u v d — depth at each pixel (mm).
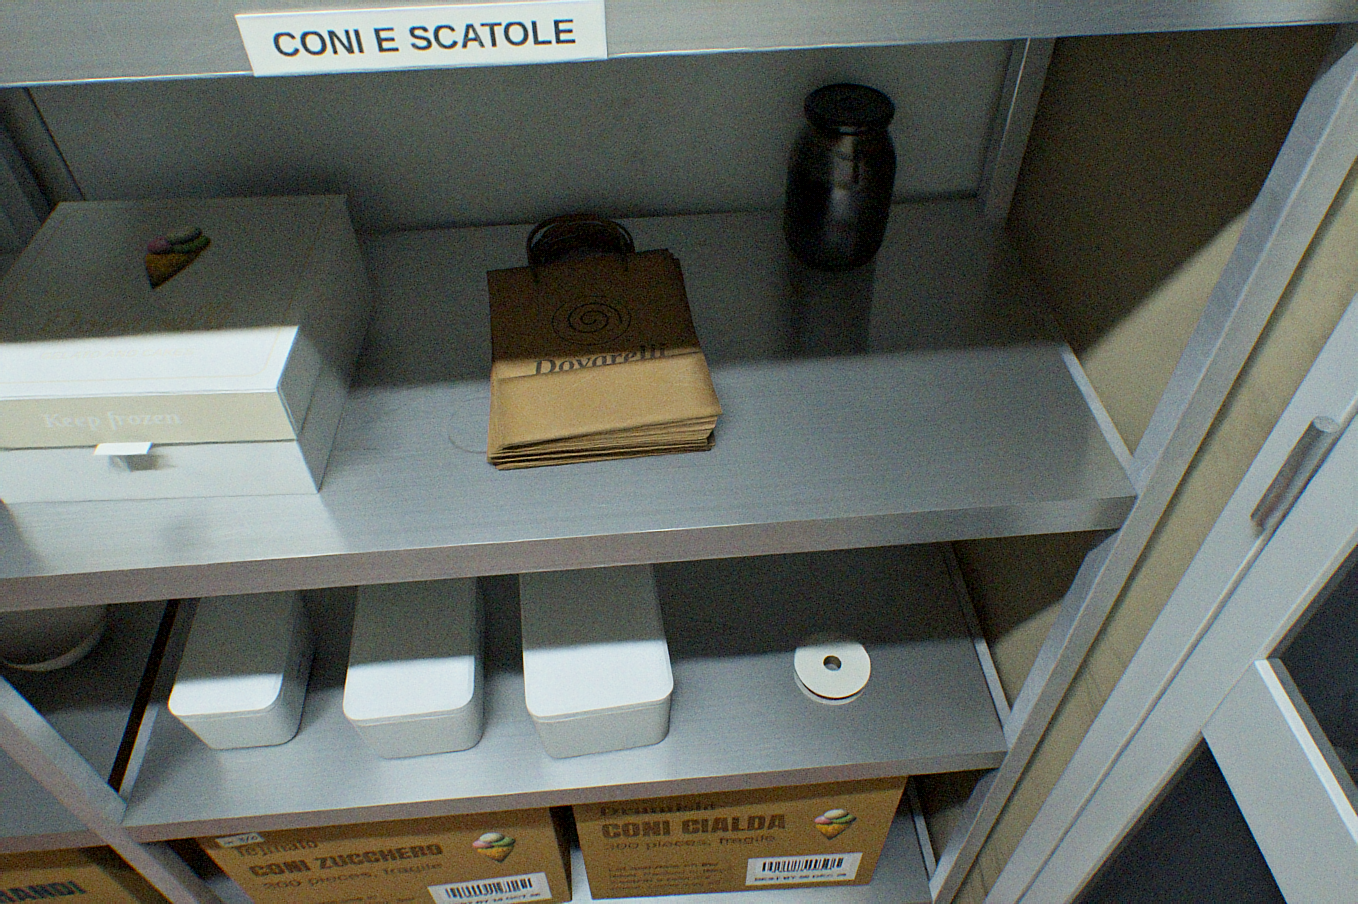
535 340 872
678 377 834
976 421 844
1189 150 759
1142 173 828
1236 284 642
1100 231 906
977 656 1207
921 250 1020
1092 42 897
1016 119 990
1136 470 785
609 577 1131
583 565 789
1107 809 912
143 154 996
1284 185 590
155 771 1097
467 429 844
